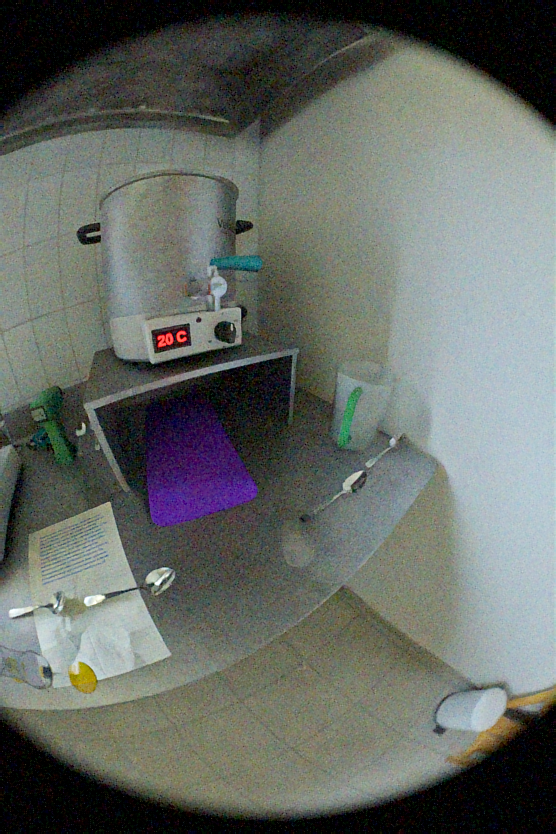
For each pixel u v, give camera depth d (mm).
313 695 428
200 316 299
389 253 344
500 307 220
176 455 400
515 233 135
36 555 179
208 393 624
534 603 160
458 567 381
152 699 338
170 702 348
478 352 282
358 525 284
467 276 246
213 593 204
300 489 345
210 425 486
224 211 260
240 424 497
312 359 629
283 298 634
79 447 393
